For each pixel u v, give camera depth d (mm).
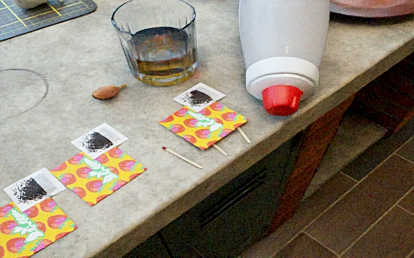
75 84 477
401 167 1385
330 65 488
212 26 547
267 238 1226
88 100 459
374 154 1424
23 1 552
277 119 432
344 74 477
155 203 368
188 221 566
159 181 384
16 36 542
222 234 780
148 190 378
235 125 422
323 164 1334
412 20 545
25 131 430
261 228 1047
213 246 807
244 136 415
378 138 1426
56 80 483
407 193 1318
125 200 371
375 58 495
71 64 501
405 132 1487
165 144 414
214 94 454
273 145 455
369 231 1233
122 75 485
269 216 994
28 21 561
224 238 822
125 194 375
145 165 397
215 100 449
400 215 1265
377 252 1188
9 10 581
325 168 1323
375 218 1261
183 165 396
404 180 1350
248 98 454
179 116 435
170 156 403
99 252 343
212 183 409
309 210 1285
